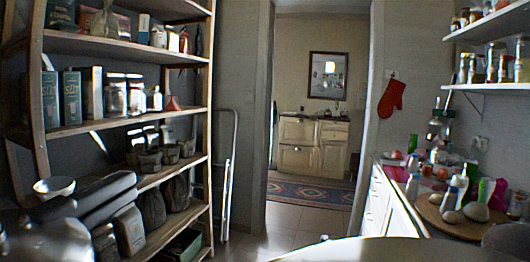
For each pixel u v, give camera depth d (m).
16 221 0.189
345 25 3.407
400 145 1.607
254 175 1.969
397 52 1.514
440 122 1.373
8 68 0.587
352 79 3.515
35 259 0.152
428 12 1.390
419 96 1.514
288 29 3.675
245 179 2.015
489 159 0.947
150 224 1.196
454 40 1.094
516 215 0.600
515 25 0.628
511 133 0.780
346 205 2.664
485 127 1.010
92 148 1.081
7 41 0.560
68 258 0.177
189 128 2.001
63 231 0.211
